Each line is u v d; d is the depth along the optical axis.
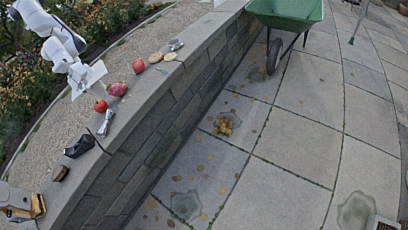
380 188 0.488
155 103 0.698
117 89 0.605
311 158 0.769
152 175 0.898
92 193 0.534
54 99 2.014
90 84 0.872
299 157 0.798
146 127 0.704
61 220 0.391
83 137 0.502
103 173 0.562
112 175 0.610
